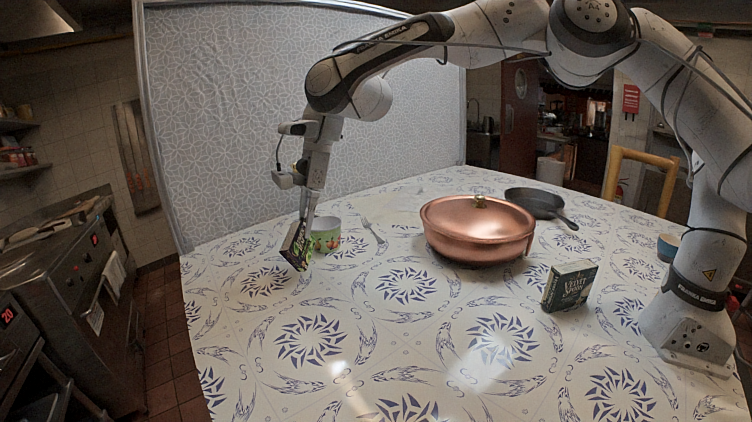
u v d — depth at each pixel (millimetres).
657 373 269
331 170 1039
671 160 1212
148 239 2017
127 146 1641
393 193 1116
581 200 1010
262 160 840
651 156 1318
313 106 398
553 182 2744
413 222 853
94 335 678
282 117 836
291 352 406
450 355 395
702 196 253
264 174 861
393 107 1138
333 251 708
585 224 791
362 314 492
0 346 286
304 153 545
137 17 387
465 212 633
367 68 344
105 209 1454
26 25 477
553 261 609
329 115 488
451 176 1346
